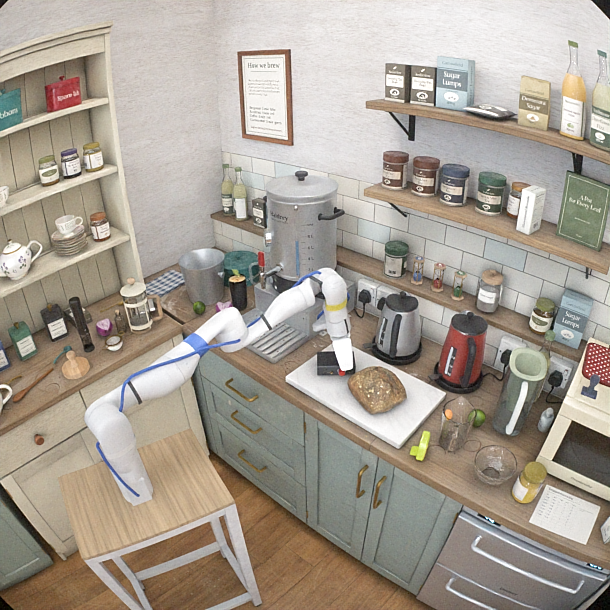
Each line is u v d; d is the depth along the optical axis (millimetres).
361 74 1531
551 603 987
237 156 2169
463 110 1233
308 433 1532
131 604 1174
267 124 1943
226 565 1795
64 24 1360
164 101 1892
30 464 1444
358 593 1661
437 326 1647
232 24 1823
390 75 1332
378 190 1506
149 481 1172
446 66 1200
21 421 1361
